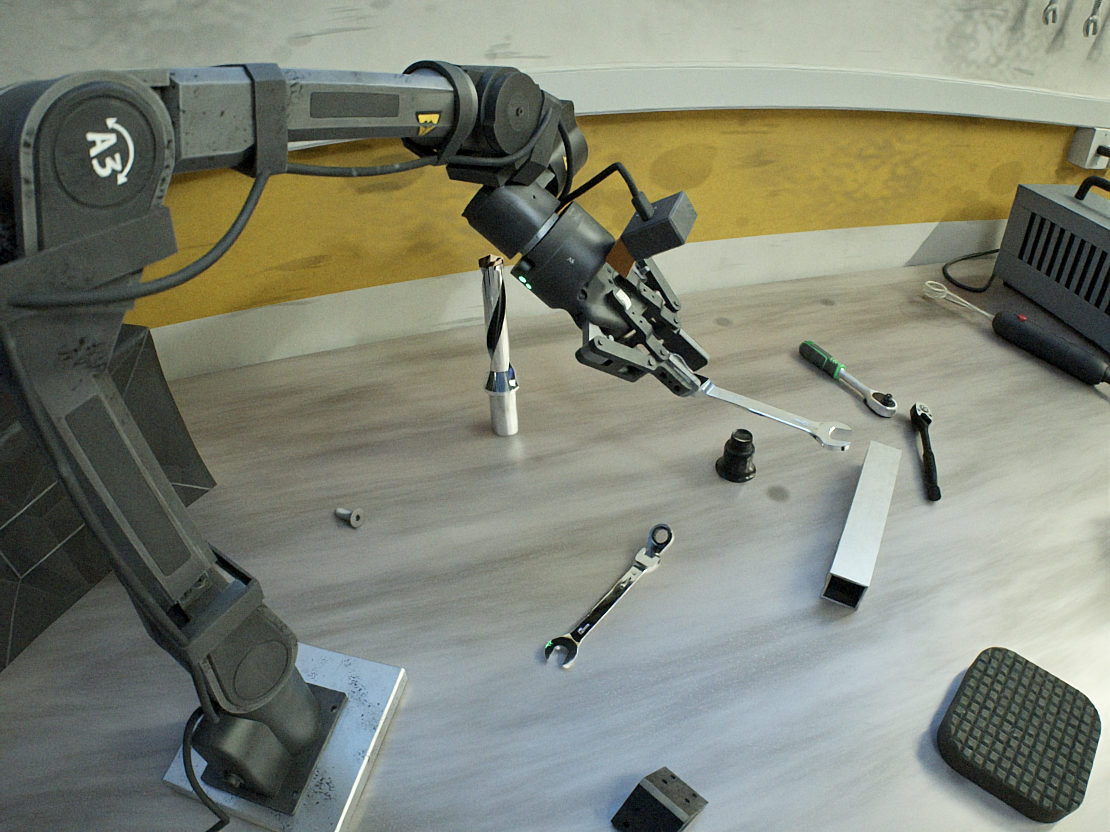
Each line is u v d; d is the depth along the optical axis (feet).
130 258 0.696
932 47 2.774
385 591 1.826
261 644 1.106
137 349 1.773
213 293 2.619
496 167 1.412
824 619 1.704
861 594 1.682
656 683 1.578
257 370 2.788
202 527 2.025
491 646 1.679
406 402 2.562
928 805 1.255
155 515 0.903
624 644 1.675
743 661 1.616
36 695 1.478
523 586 1.837
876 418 2.412
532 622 1.738
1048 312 3.139
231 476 2.227
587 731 1.480
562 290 1.545
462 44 2.313
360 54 2.231
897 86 2.733
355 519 2.010
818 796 1.310
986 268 3.578
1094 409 2.423
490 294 2.035
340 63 2.230
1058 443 2.251
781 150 2.947
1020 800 1.187
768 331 2.947
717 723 1.481
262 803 1.252
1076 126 3.293
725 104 2.606
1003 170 3.360
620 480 2.180
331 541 1.981
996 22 2.750
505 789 1.366
